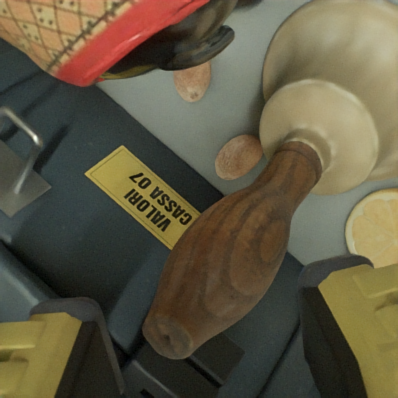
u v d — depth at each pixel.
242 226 0.154
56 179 0.268
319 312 0.099
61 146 0.281
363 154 0.211
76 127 0.293
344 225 0.294
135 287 0.254
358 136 0.208
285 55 0.248
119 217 0.273
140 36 0.151
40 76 0.302
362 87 0.212
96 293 0.243
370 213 0.282
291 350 0.269
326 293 0.103
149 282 0.259
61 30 0.149
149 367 0.210
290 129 0.212
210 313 0.140
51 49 0.155
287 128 0.214
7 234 0.240
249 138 0.283
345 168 0.214
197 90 0.280
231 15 0.269
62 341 0.101
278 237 0.161
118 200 0.278
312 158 0.197
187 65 0.178
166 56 0.169
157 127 0.318
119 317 0.242
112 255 0.258
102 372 0.106
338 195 0.288
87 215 0.265
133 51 0.159
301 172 0.190
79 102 0.304
